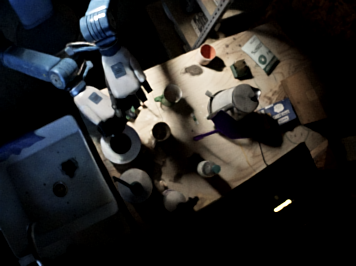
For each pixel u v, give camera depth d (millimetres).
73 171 1327
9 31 1895
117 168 1046
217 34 1707
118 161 951
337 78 1132
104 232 1024
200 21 1555
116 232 1027
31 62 770
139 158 1072
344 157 770
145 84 750
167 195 952
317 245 555
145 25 2156
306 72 1092
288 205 562
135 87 729
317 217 509
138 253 597
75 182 1320
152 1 2213
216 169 915
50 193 1279
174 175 1090
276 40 1328
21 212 1182
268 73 1276
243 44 1275
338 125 793
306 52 1363
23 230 1104
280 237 530
